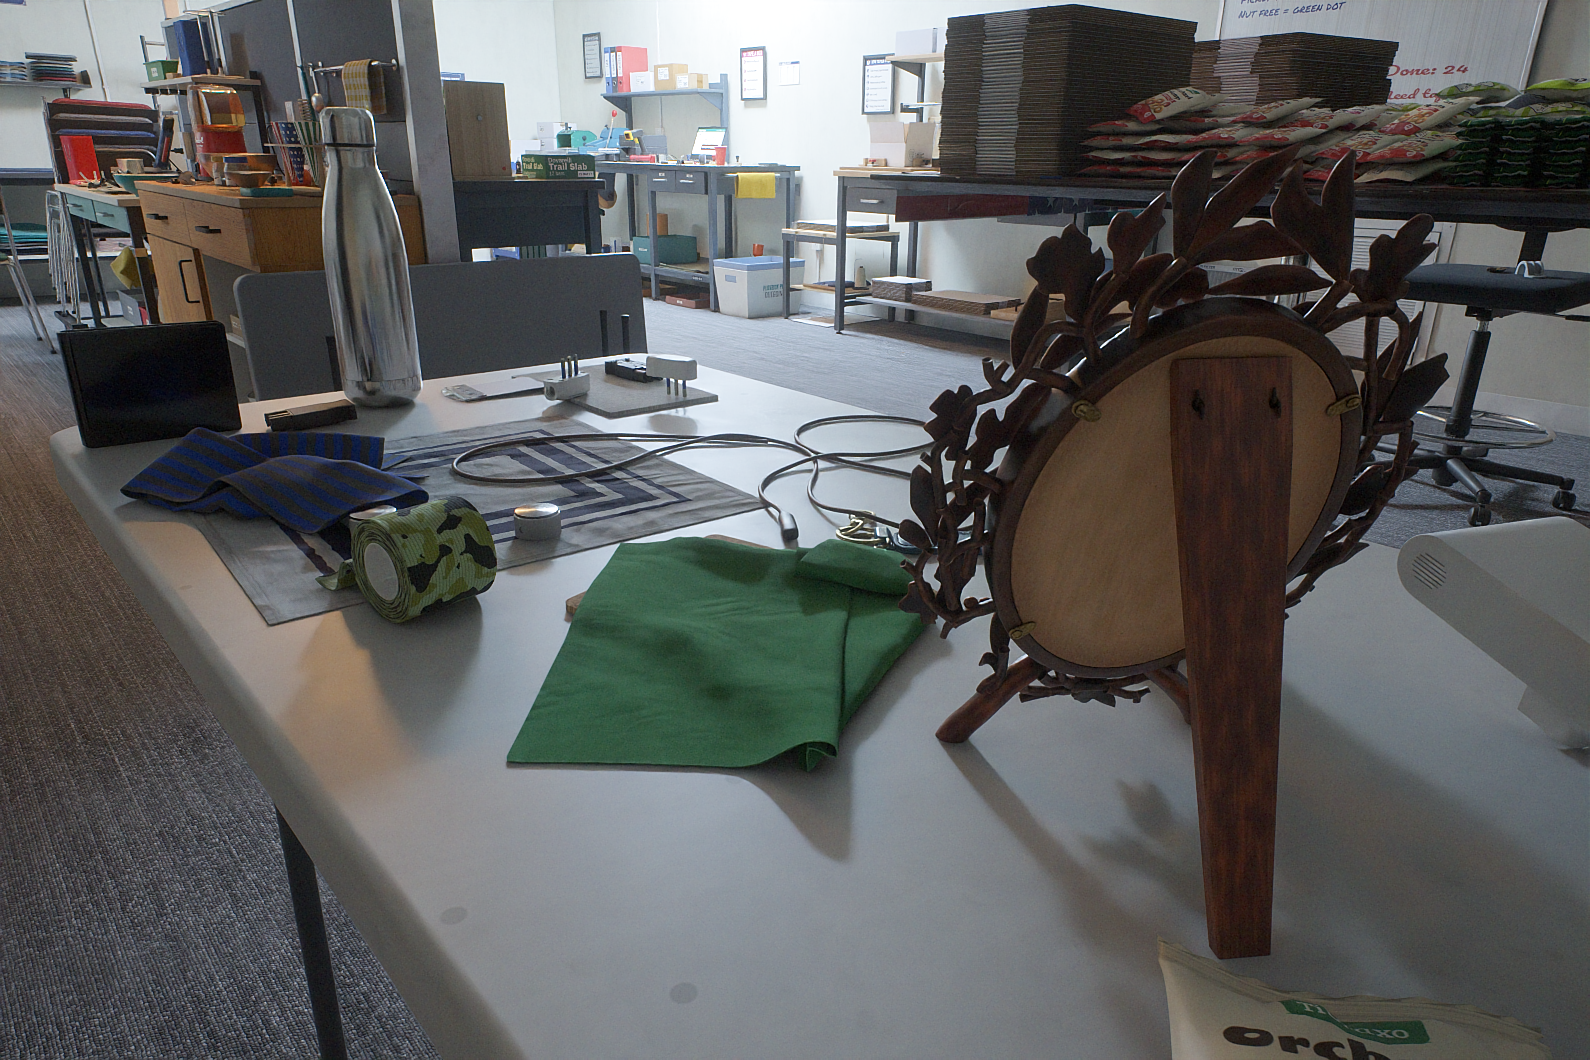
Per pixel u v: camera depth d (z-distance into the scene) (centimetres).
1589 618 40.8
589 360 120.0
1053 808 39.2
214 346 86.1
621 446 85.4
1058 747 43.2
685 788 40.1
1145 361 31.3
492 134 319.9
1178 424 31.2
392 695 46.7
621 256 338.8
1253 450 31.5
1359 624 54.9
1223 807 31.8
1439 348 411.5
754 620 52.8
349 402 91.9
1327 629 54.2
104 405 82.9
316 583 58.2
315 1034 120.8
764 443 87.0
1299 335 31.4
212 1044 119.5
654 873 35.4
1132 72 216.7
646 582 57.7
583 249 764.1
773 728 42.9
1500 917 34.0
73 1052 118.5
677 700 46.2
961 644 52.1
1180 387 31.1
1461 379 305.1
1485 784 41.1
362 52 314.3
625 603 55.0
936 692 47.4
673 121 751.1
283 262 287.8
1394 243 31.2
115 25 661.6
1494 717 46.0
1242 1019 27.3
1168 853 36.8
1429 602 45.6
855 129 619.0
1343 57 265.7
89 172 462.4
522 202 332.1
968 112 222.3
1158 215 29.9
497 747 42.7
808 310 661.5
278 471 69.1
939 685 48.1
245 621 53.7
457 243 315.5
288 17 354.3
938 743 43.4
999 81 215.7
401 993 35.2
